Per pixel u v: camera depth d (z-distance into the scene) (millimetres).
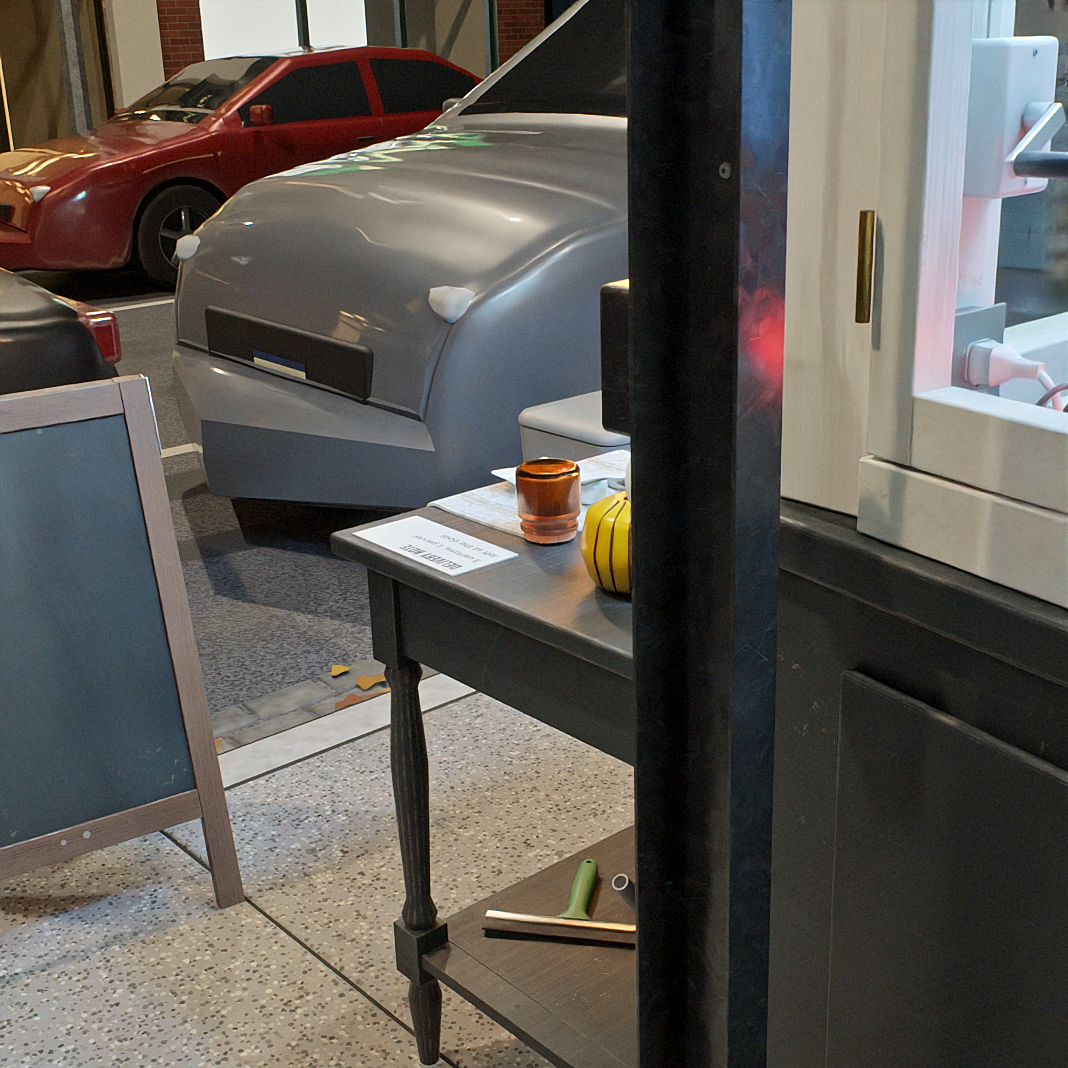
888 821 1125
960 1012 1097
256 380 4478
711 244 943
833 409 1132
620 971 1936
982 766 1027
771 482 944
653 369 980
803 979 1282
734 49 891
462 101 5593
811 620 1175
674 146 946
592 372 4038
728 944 1033
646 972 1129
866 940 1177
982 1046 1084
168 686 2407
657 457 1003
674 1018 1167
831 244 1096
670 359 989
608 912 2067
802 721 1211
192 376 4729
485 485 4027
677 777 1096
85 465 2323
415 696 1885
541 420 3182
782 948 1300
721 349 958
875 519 1087
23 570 2280
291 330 4384
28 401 2268
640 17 901
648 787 1079
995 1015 1065
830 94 1064
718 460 984
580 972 1937
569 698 1597
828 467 1149
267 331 4477
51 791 2315
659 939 1130
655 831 1096
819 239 1103
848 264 1088
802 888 1257
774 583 971
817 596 1162
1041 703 984
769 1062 1355
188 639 2415
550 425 3156
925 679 1076
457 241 4069
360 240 4280
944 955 1100
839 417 1129
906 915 1128
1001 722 1019
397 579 1736
